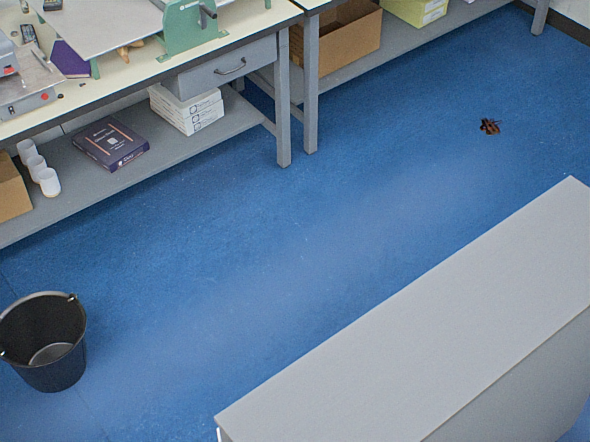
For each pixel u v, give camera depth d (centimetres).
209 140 349.8
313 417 168.6
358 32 380.6
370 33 387.2
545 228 207.1
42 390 283.3
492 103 403.2
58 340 299.4
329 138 384.4
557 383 218.1
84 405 282.0
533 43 441.0
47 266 327.8
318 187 360.3
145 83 278.6
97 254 332.3
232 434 165.9
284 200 354.5
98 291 318.4
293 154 376.3
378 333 183.8
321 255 331.4
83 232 341.2
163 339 301.8
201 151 348.0
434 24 414.7
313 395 172.4
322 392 172.9
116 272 325.3
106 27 279.4
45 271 325.9
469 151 377.2
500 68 424.5
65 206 321.2
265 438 165.2
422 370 176.7
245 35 296.3
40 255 332.1
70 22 281.8
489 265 198.2
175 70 283.8
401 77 419.2
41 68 268.3
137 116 361.9
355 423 167.6
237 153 377.0
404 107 401.2
